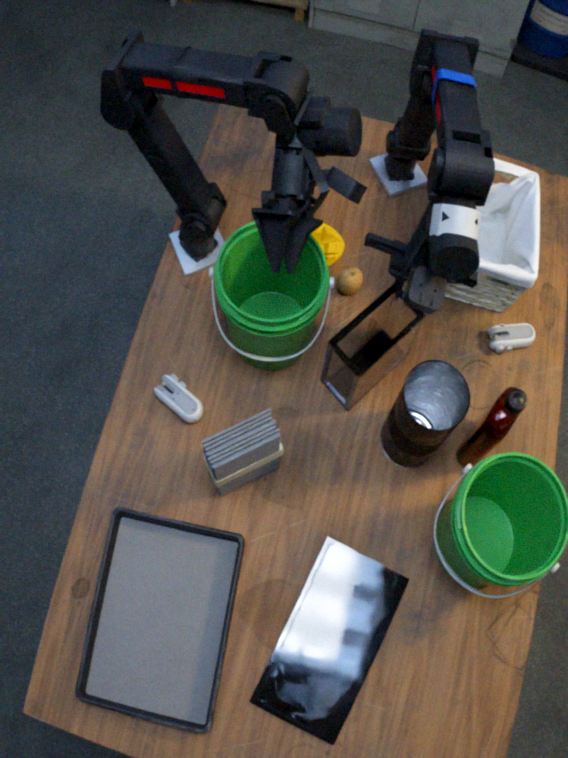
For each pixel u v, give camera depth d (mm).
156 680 944
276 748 918
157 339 1152
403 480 1074
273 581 1011
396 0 2363
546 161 2416
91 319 2115
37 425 1983
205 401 1114
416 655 973
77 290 2152
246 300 1178
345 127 791
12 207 2272
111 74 802
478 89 2541
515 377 1144
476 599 1005
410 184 1270
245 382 1128
